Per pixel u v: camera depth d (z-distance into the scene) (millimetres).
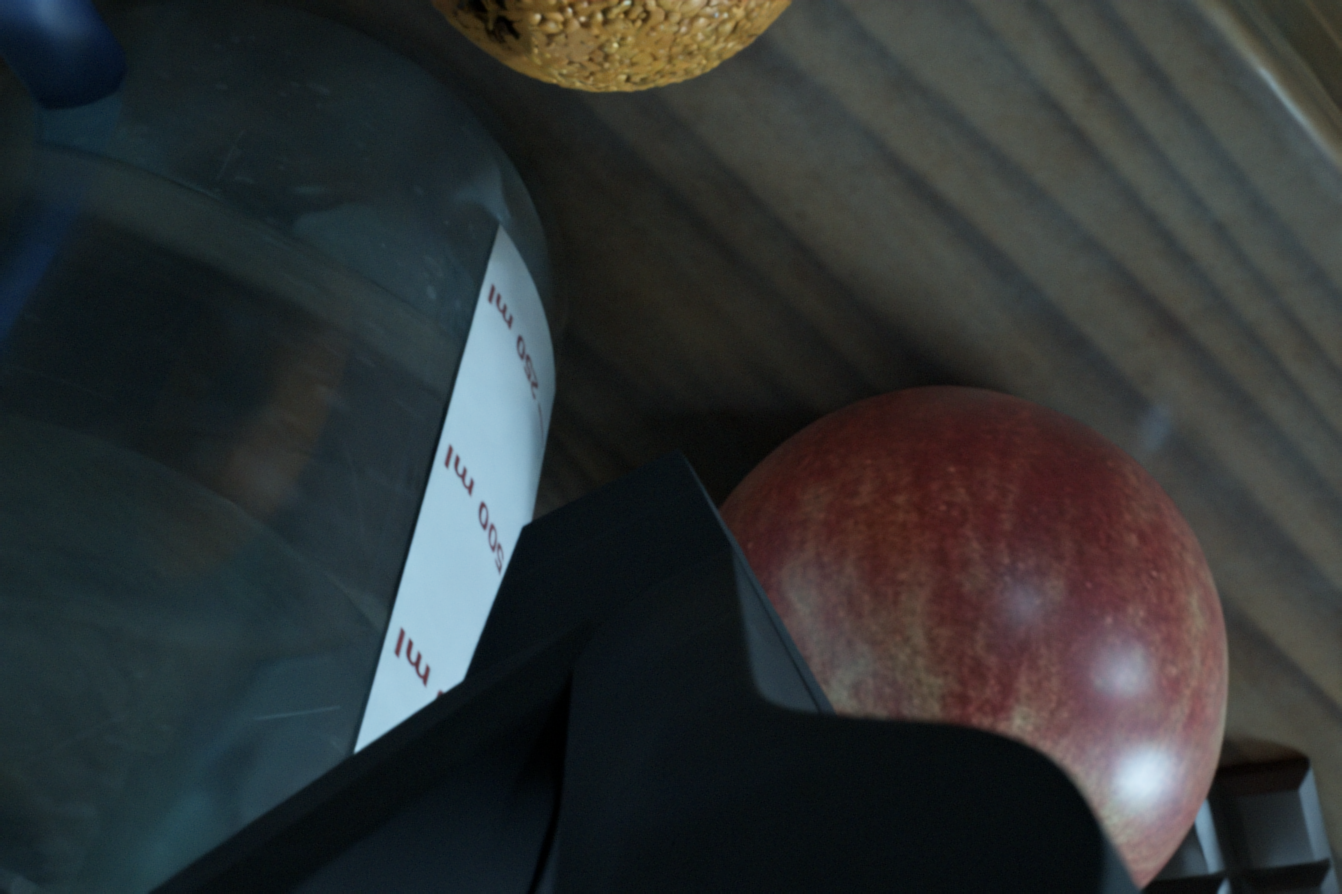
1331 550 341
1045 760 53
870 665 276
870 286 322
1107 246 313
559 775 102
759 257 321
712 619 85
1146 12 290
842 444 298
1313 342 318
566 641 109
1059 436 298
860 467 292
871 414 303
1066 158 305
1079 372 326
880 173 310
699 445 344
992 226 313
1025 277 318
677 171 314
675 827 60
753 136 309
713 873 57
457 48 307
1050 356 325
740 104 306
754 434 341
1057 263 315
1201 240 310
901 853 53
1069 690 275
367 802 92
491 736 99
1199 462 334
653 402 340
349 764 101
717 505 351
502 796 98
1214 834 377
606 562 114
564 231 323
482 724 100
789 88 304
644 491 118
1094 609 278
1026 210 311
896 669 275
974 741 56
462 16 255
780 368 333
